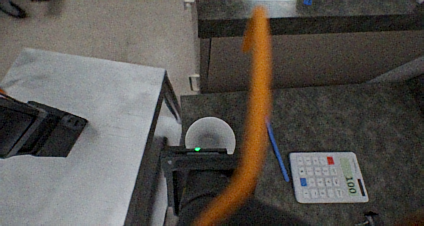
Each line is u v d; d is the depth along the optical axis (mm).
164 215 805
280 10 249
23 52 426
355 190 311
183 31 1370
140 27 1358
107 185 335
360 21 269
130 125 379
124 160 353
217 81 429
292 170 327
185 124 354
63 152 339
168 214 927
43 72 410
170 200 191
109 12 1392
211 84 443
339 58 376
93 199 325
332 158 329
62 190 328
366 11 259
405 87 420
